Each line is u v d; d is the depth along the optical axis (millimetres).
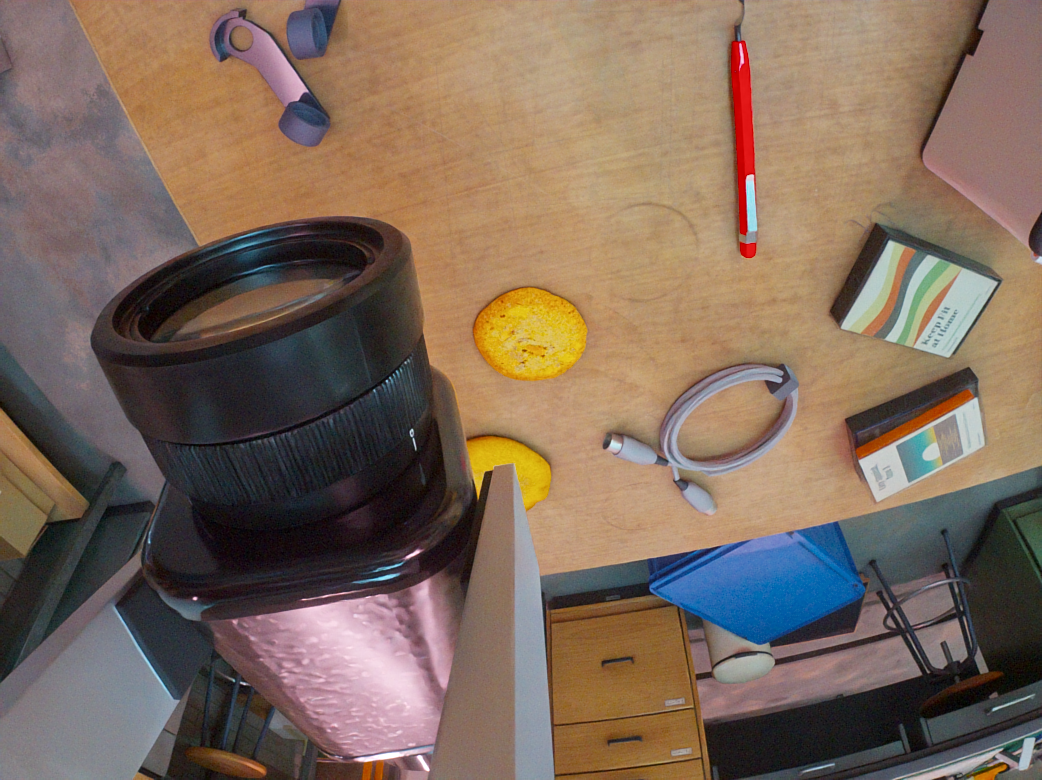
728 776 1967
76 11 234
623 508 490
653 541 522
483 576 75
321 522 92
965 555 2037
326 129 271
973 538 1956
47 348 1372
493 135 292
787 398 401
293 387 76
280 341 72
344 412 84
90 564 1610
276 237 112
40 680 66
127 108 272
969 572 2009
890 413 401
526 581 87
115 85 263
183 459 81
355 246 102
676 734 1573
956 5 227
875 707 1965
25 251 1176
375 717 117
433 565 88
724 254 335
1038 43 190
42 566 1666
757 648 1801
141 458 1652
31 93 934
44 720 64
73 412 1529
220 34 248
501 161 301
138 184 1091
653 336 374
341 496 91
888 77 259
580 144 294
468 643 64
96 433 1585
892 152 286
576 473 460
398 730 124
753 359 385
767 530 514
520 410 417
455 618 103
